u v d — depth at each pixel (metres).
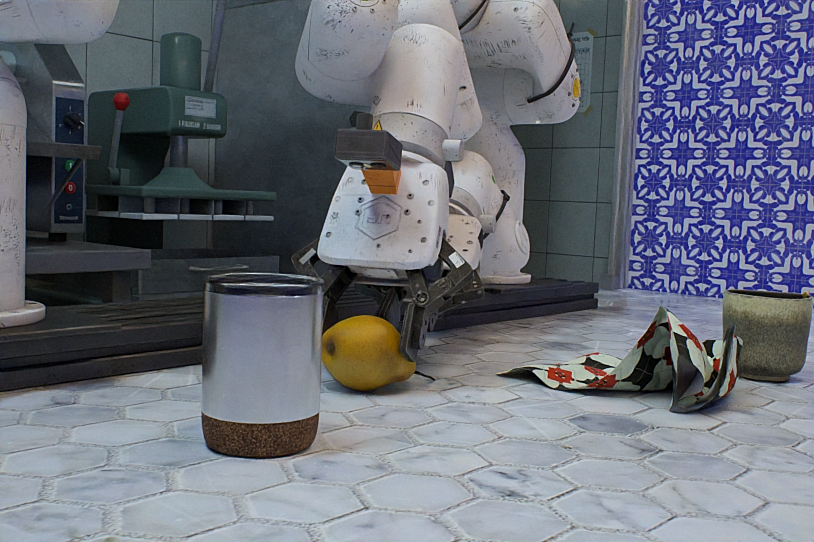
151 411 0.616
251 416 0.510
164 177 2.159
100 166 2.288
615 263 1.695
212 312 0.517
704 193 1.600
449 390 0.723
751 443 0.596
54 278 1.868
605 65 3.211
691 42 1.607
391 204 0.727
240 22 2.579
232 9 2.601
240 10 2.577
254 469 0.497
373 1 0.721
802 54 1.483
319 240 0.755
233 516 0.423
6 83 0.677
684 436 0.607
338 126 2.333
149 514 0.422
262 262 2.241
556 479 0.501
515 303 1.182
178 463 0.502
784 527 0.439
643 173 1.676
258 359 0.508
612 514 0.447
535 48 1.069
